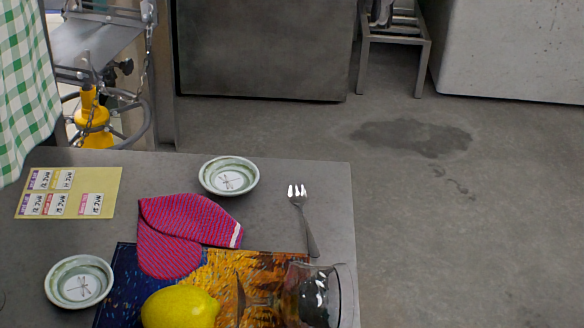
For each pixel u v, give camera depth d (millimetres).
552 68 2683
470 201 2286
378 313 1864
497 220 2209
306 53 2553
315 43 2522
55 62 1493
